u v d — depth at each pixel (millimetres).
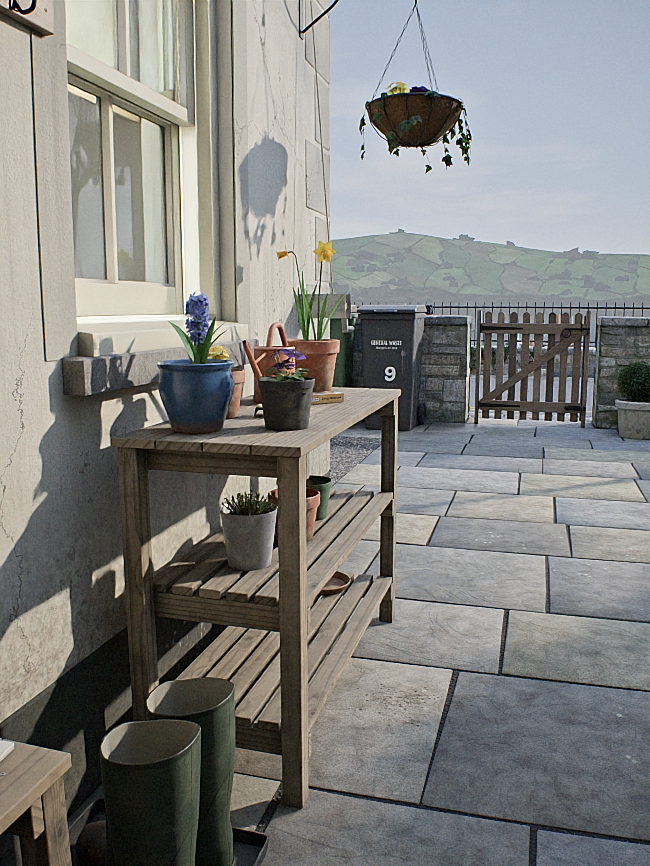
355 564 2918
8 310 1225
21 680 1293
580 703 1864
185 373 1437
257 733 1521
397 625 2352
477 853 1341
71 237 1377
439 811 1470
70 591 1429
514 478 4394
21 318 1258
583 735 1721
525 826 1412
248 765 1619
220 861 1237
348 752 1669
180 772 1041
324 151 2951
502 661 2115
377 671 2048
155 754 1159
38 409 1314
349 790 1534
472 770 1597
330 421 1640
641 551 3047
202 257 2114
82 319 1674
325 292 3039
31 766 871
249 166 2208
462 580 2741
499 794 1513
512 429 6185
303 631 1423
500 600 2551
